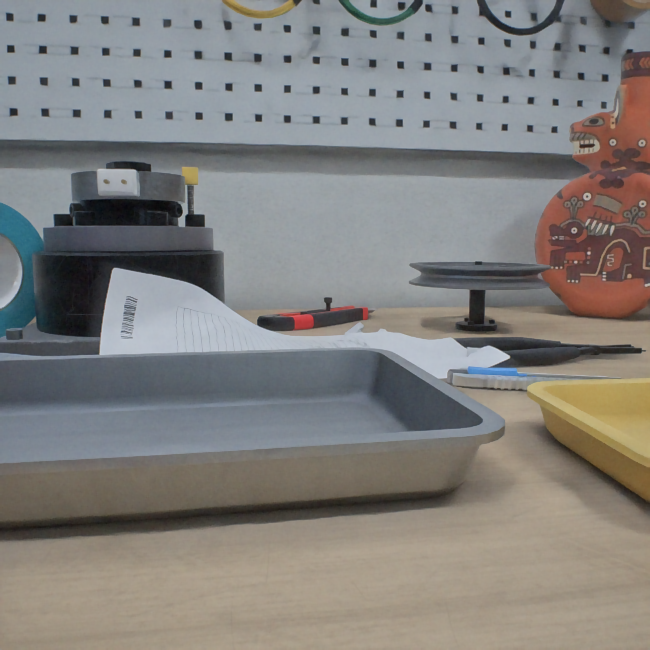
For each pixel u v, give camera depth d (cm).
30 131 76.7
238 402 36.4
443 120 85.0
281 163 84.6
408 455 22.1
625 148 74.6
